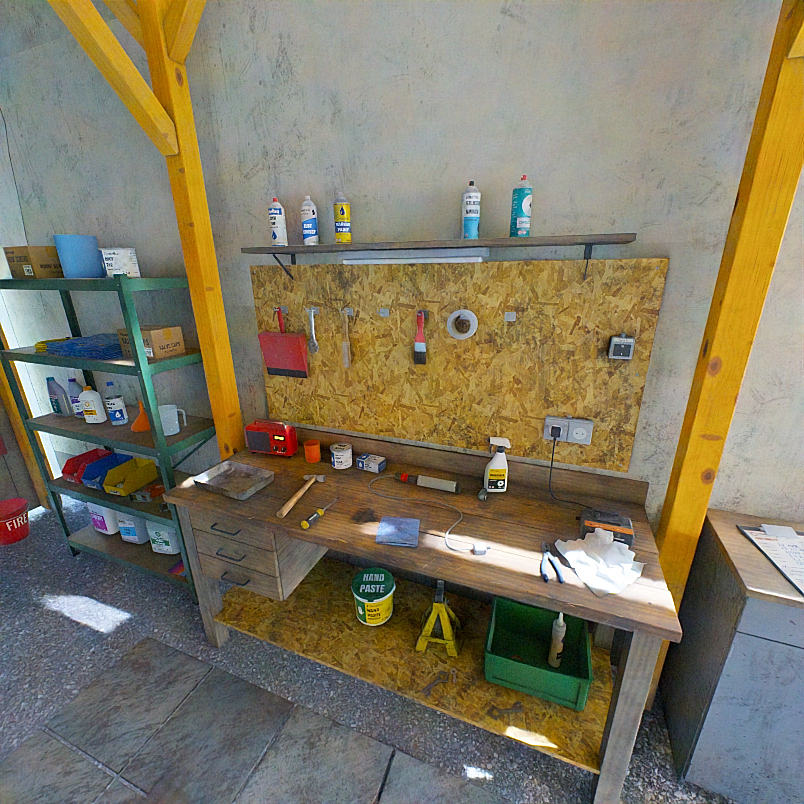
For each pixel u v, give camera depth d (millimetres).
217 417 2082
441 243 1383
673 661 1646
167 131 1610
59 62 1993
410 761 1528
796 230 1186
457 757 1545
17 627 2130
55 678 1868
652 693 1631
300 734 1622
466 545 1367
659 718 1673
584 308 1441
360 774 1491
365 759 1536
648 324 1383
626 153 1278
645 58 1192
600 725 1462
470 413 1735
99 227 2245
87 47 1373
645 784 1461
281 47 1572
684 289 1332
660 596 1147
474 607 1976
